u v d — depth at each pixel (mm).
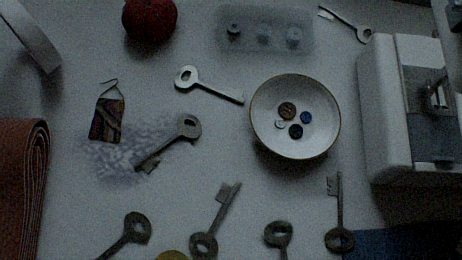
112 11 479
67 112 422
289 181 413
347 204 409
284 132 429
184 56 461
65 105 425
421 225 404
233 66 461
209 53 465
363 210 407
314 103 442
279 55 473
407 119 377
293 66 468
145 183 400
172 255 371
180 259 374
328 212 404
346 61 478
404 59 400
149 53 459
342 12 508
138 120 426
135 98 435
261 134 415
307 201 407
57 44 454
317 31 492
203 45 469
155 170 406
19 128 349
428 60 403
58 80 436
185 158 414
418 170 353
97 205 387
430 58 405
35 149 363
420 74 395
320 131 429
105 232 377
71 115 421
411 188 421
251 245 385
